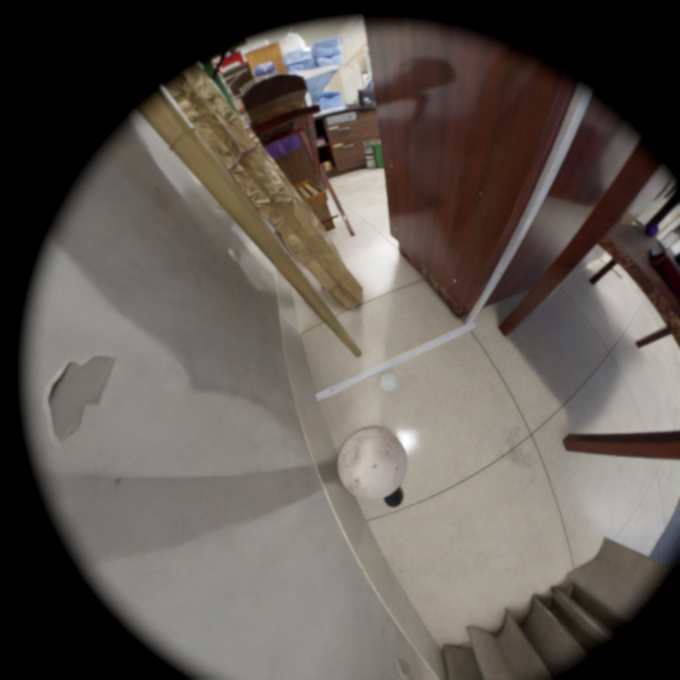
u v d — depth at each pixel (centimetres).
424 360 42.9
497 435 34.0
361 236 66.6
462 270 31.0
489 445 33.6
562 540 19.6
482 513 28.5
